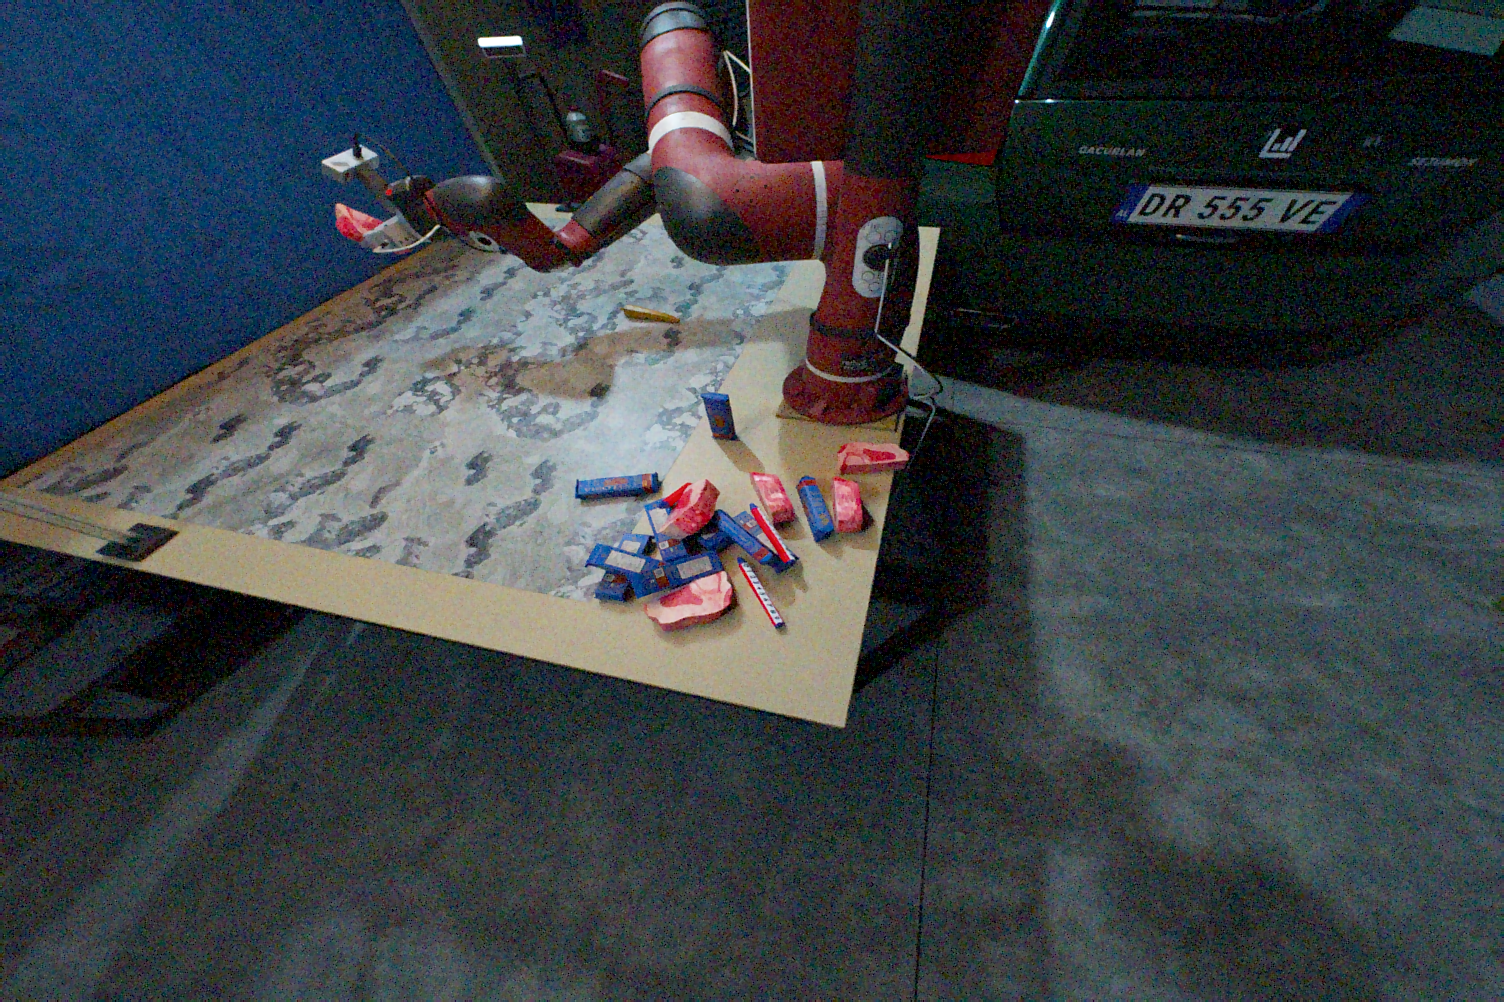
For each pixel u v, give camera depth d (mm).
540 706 1138
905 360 898
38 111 691
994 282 1539
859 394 743
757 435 770
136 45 759
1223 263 1338
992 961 841
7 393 728
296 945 872
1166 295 1453
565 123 2615
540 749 1077
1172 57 1567
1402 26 2965
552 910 897
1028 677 1160
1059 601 1290
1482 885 894
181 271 869
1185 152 1146
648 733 1095
